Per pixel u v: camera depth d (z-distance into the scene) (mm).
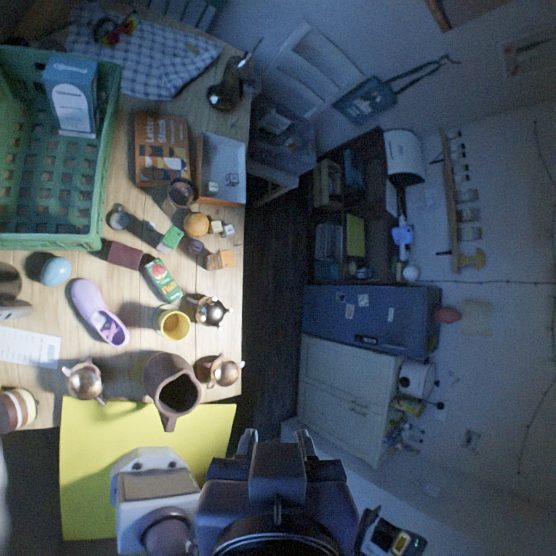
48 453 743
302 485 100
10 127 310
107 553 576
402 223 1255
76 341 452
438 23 500
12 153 327
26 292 382
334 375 1538
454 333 1175
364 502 1112
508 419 860
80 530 389
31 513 442
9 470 414
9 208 339
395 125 1207
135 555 605
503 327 943
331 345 1564
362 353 1354
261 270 1647
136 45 454
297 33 635
